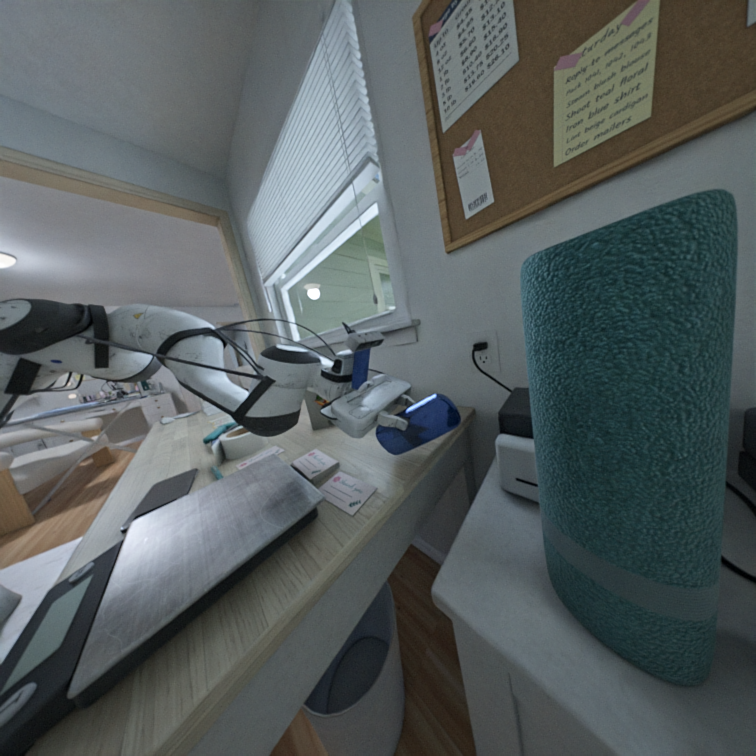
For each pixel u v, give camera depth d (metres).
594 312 0.118
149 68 0.850
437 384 0.610
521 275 0.159
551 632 0.171
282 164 0.853
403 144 0.509
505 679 0.186
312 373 0.381
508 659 0.163
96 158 1.017
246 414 0.335
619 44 0.271
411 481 0.315
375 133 0.553
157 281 2.660
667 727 0.125
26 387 0.345
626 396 0.116
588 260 0.115
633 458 0.120
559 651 0.160
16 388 0.339
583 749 0.149
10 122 0.861
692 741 0.120
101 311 0.350
